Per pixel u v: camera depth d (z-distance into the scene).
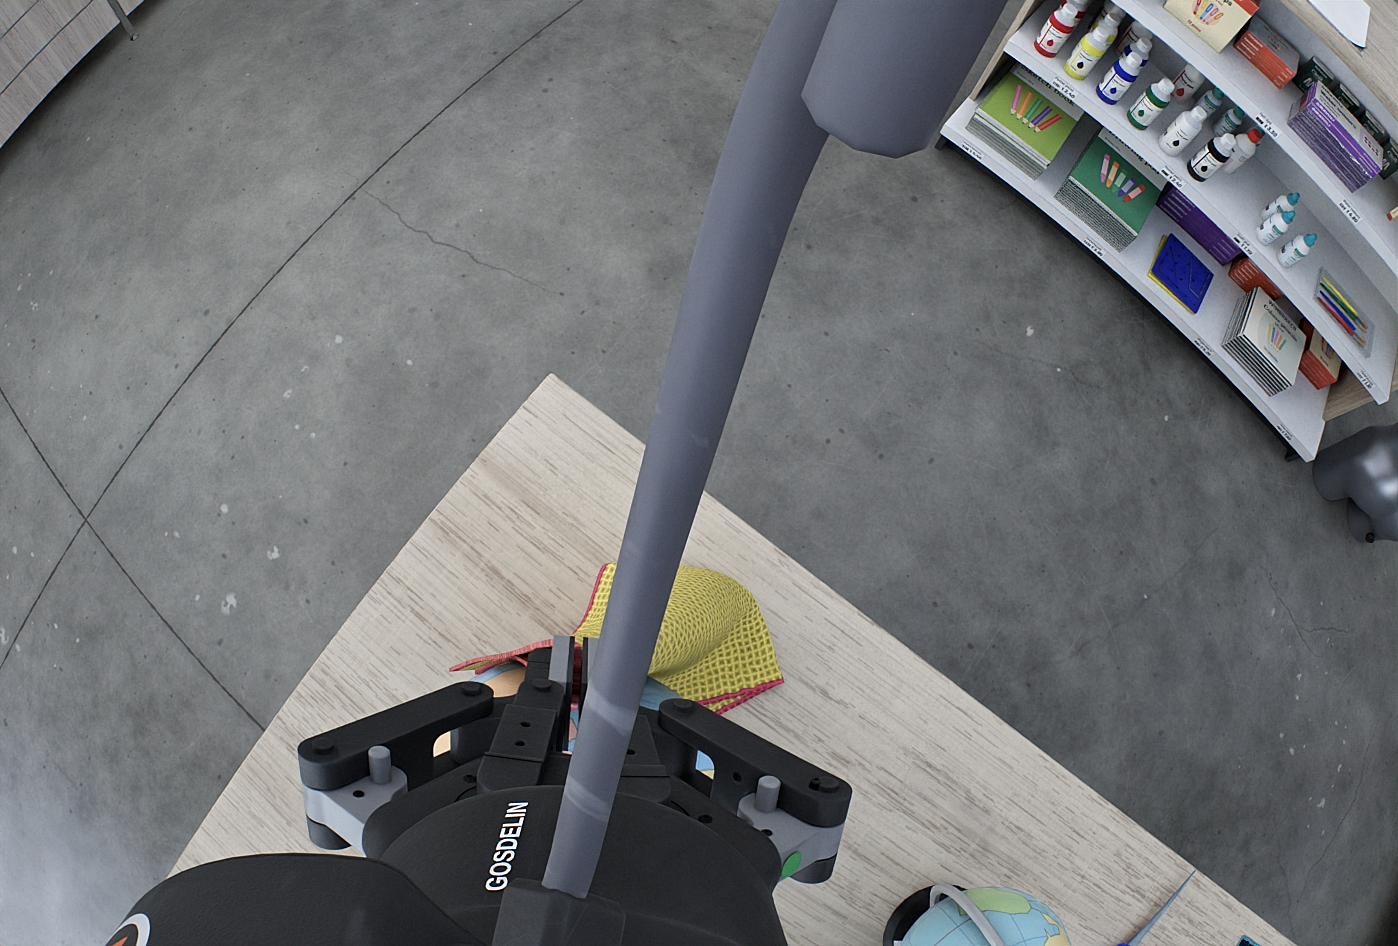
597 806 0.071
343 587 1.474
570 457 0.611
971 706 0.600
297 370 1.559
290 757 0.536
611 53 1.817
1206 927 0.572
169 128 1.661
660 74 1.814
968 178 1.838
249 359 1.552
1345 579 1.728
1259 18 1.182
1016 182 1.728
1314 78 1.177
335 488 1.515
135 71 1.696
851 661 0.599
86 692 1.343
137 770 1.325
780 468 1.619
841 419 1.656
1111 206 1.617
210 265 1.589
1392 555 1.770
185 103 1.682
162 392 1.512
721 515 0.614
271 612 1.445
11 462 1.424
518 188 1.702
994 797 0.585
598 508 0.605
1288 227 1.359
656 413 0.054
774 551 0.612
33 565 1.383
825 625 0.603
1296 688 1.640
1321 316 1.423
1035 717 1.559
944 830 0.576
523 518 0.597
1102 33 1.331
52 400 1.471
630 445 0.618
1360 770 1.610
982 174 1.847
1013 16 2.018
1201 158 1.396
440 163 1.700
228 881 0.055
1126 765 1.554
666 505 0.057
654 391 1.628
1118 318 1.799
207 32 1.743
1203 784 1.560
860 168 1.806
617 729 0.068
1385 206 1.192
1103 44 1.354
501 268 1.654
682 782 0.170
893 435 1.661
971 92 1.912
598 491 0.608
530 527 0.596
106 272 1.556
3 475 1.414
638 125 1.771
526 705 0.192
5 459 1.423
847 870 0.562
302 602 1.457
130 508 1.448
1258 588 1.686
